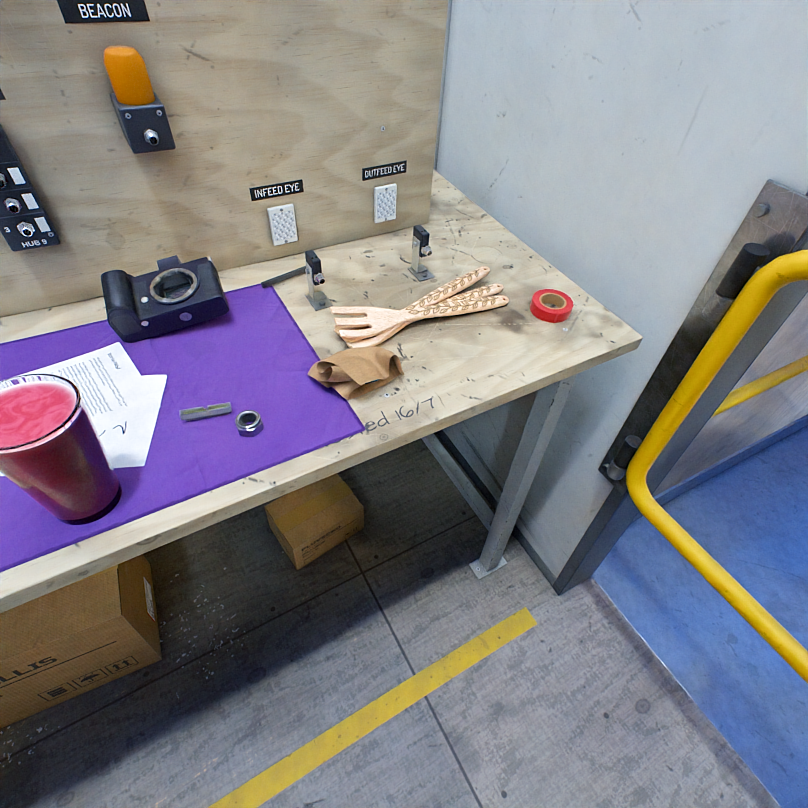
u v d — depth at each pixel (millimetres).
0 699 1090
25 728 1174
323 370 689
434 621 1362
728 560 1536
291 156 800
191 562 1431
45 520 556
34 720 1184
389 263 916
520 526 1486
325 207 883
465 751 1183
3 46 581
